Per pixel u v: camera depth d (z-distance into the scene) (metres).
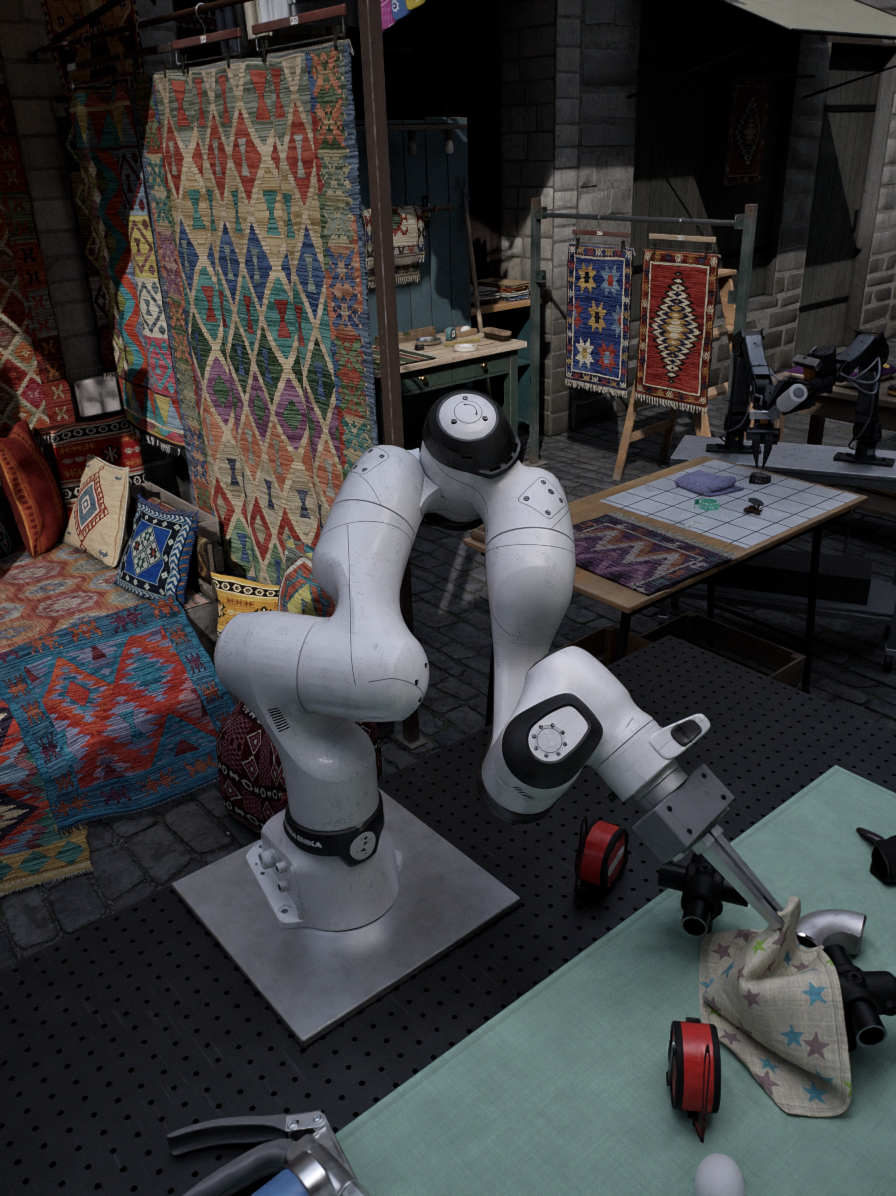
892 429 4.108
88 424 4.082
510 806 1.080
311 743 1.098
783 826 1.338
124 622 3.260
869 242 8.009
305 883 1.154
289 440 3.135
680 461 3.362
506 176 5.815
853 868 1.258
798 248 7.328
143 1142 0.942
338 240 2.573
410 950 1.138
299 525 3.269
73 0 3.545
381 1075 1.001
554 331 5.927
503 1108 0.962
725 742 1.529
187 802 2.833
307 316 2.789
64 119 3.765
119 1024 1.070
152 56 3.941
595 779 1.451
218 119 2.849
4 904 2.473
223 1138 0.936
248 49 4.005
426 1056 1.020
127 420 4.170
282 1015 1.059
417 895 1.221
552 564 1.110
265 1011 1.080
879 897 1.209
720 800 1.053
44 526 3.900
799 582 3.435
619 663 1.768
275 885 1.232
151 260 3.500
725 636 3.324
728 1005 1.028
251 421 3.249
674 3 5.818
